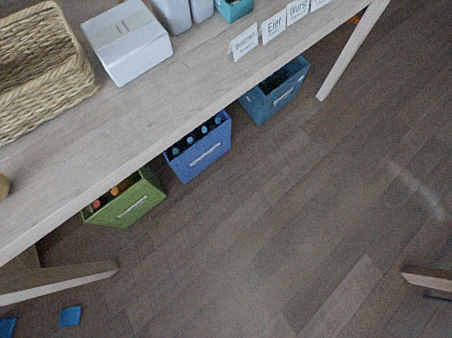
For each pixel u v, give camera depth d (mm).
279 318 941
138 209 1015
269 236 1076
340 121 1346
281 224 1099
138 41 413
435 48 1601
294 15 505
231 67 459
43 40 441
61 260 1035
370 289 984
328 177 1199
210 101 423
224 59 468
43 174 363
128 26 428
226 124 973
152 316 945
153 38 416
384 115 1364
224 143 1131
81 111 414
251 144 1283
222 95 429
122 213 929
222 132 1008
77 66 357
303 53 1584
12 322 920
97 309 956
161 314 948
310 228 1091
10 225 330
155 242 1066
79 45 363
